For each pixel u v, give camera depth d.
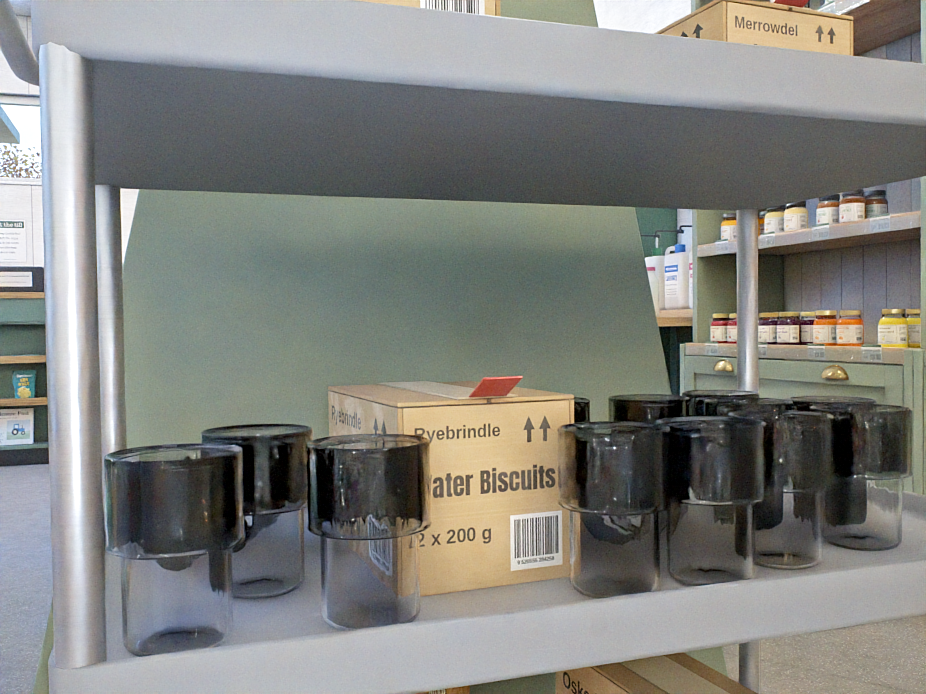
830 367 2.489
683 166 0.780
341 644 0.493
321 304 1.034
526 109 0.567
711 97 0.565
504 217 1.107
